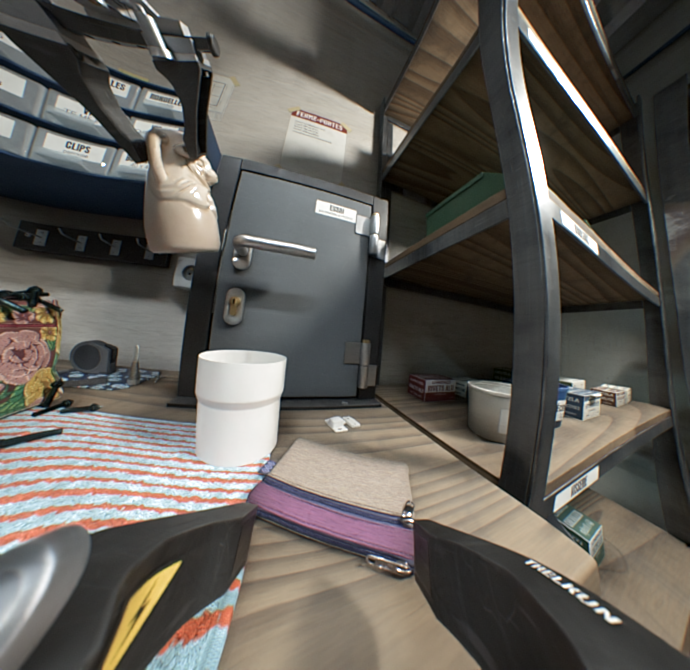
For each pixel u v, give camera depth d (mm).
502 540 99
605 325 779
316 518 108
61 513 85
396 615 66
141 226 416
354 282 381
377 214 387
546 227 176
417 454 206
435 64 478
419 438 243
